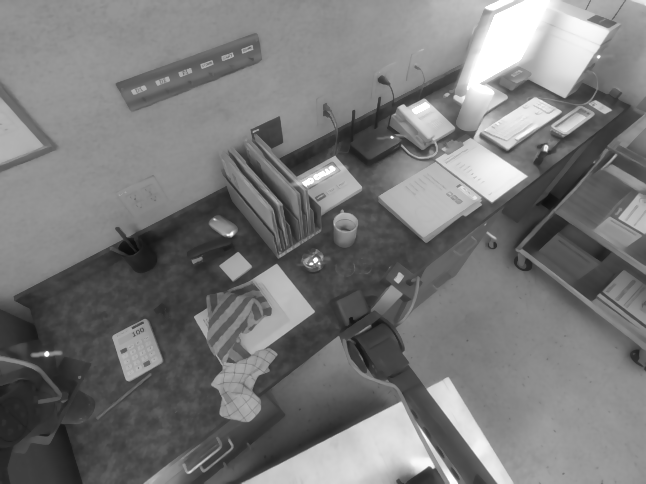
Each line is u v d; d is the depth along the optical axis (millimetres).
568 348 1668
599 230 1445
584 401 1537
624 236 1381
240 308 961
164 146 955
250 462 1419
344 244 1107
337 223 1117
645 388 1565
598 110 1520
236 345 940
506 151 1379
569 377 1594
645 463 1407
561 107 1534
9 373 433
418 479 669
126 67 766
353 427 867
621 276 1644
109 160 885
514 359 1642
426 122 1422
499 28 1229
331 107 1264
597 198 1549
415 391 483
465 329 1725
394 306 1533
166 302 1026
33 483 725
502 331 1718
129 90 790
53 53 671
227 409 849
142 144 911
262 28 901
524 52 1490
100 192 929
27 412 414
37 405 433
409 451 838
